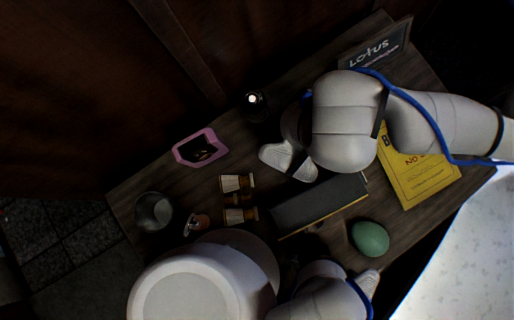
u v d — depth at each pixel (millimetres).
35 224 1720
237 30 556
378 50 694
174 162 785
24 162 510
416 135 383
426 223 684
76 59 392
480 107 391
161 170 786
